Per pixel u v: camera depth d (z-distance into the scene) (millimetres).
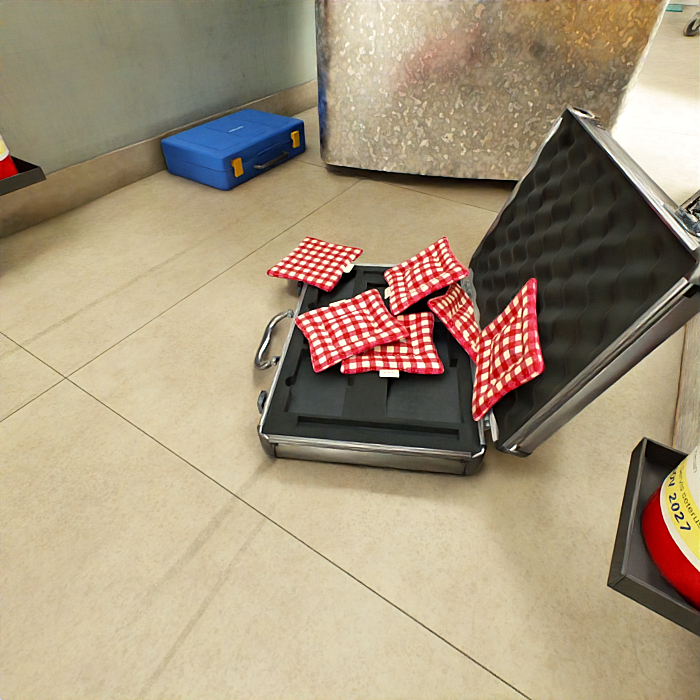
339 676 402
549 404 436
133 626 431
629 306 387
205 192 1154
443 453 515
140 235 990
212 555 480
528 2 877
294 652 415
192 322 768
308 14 1521
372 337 628
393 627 430
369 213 1067
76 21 954
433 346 638
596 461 566
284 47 1484
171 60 1167
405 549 485
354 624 432
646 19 887
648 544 330
